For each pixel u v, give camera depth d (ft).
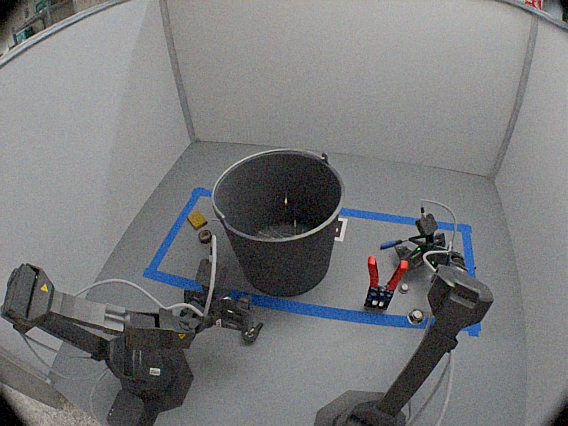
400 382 1.324
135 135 3.206
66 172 2.286
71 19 1.761
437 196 3.382
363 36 2.851
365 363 2.159
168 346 1.496
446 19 2.406
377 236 3.041
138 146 3.300
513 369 1.845
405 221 3.151
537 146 2.336
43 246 2.077
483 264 2.668
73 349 2.211
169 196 3.648
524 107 2.587
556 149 1.954
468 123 3.174
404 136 3.591
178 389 2.022
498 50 2.404
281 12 2.862
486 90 2.797
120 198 3.130
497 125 3.038
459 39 2.511
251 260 2.263
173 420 1.849
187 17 3.077
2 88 1.353
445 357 2.086
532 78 2.302
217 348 2.318
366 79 3.211
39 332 1.956
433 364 1.232
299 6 2.769
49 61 1.752
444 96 3.052
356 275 2.746
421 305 2.462
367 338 2.310
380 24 2.696
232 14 2.976
